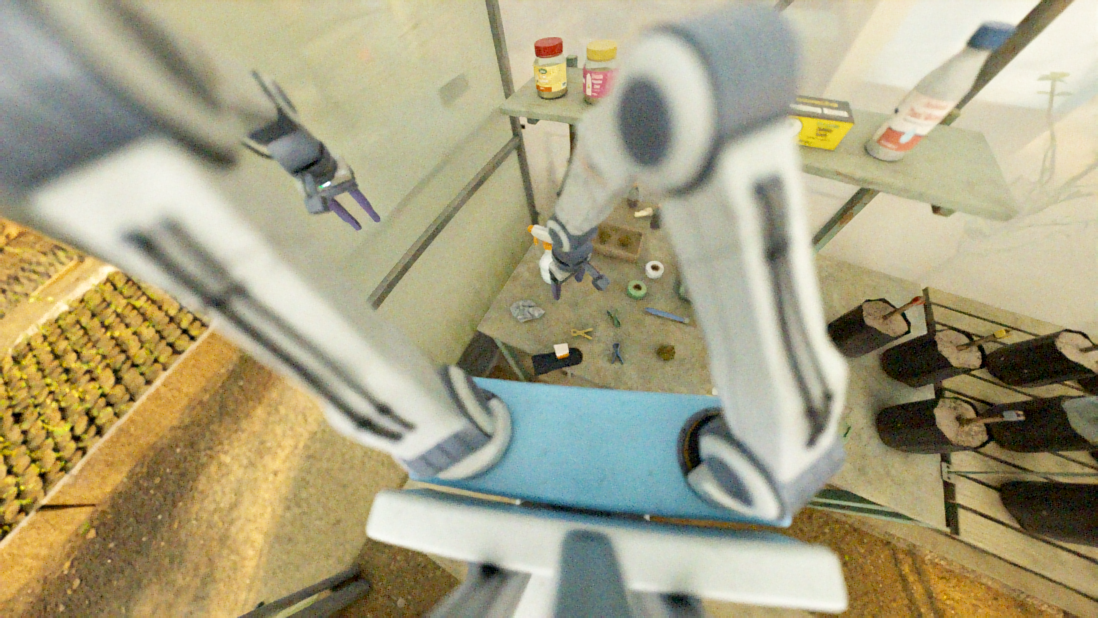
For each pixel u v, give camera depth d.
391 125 0.642
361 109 0.568
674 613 0.233
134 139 0.101
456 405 0.286
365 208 0.504
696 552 0.262
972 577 0.996
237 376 1.829
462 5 0.668
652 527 0.321
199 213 0.121
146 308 1.975
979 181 0.387
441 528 0.294
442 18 0.638
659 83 0.136
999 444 0.601
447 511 0.302
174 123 0.109
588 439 0.398
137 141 0.102
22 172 0.090
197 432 1.657
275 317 0.159
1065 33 0.429
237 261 0.138
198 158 0.121
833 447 0.232
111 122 0.094
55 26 0.078
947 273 0.841
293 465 1.511
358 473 1.464
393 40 0.567
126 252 0.115
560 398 0.430
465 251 1.095
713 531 0.321
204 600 1.226
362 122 0.581
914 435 0.566
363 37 0.516
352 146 0.582
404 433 0.245
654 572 0.258
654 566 0.261
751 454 0.238
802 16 0.571
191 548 1.341
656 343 0.831
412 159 0.730
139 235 0.111
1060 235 0.633
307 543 1.320
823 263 0.902
